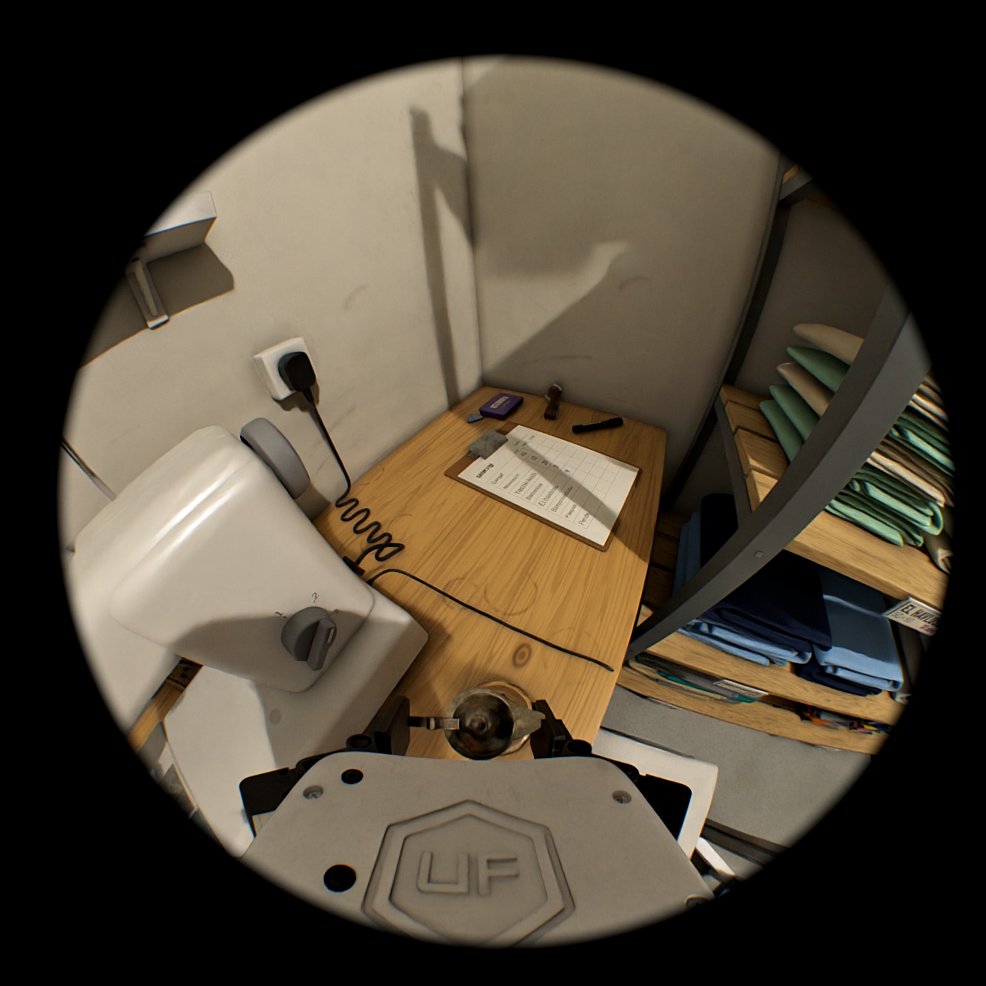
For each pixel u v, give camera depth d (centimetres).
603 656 27.5
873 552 15.8
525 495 44.8
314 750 14.8
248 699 16.2
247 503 10.8
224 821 8.0
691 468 61.6
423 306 47.4
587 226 38.1
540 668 27.1
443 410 67.1
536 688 25.6
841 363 19.5
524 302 55.7
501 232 45.4
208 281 16.1
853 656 28.1
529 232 43.3
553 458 51.4
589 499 43.8
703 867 33.2
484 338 67.4
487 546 38.7
